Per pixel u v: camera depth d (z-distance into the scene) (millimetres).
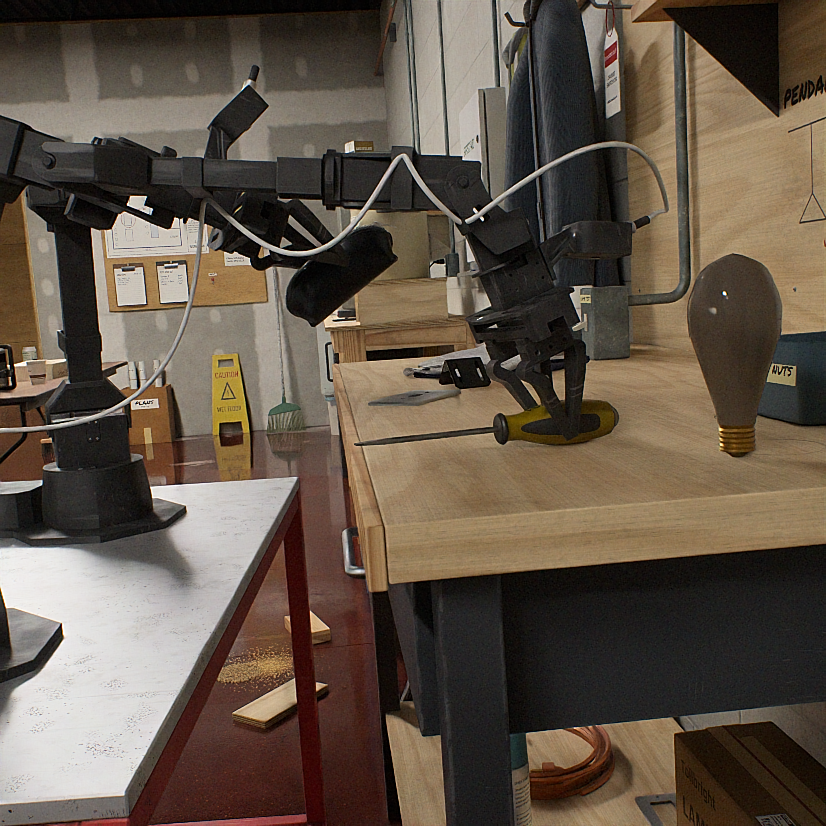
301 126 7334
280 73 7272
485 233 727
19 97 7113
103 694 700
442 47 4156
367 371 1611
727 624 646
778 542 579
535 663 636
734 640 648
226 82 7242
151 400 7206
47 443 7104
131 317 7382
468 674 591
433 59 4549
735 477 618
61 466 1211
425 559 558
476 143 2707
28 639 802
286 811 1952
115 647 795
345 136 7375
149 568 1026
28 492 1225
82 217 870
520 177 2148
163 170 723
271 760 2169
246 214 794
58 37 7090
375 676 2600
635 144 1789
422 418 991
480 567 562
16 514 1218
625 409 959
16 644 792
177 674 728
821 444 710
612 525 567
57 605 919
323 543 4016
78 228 1153
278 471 5735
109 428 1232
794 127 1205
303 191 724
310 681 1500
